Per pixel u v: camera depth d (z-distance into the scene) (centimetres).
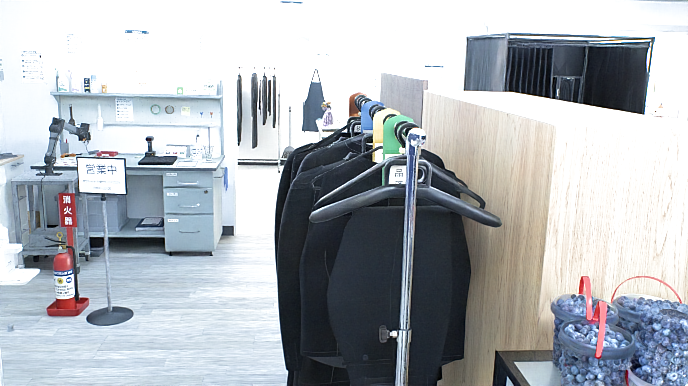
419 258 148.4
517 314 145.3
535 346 134.8
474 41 563.8
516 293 146.1
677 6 607.1
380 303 149.6
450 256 149.4
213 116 591.0
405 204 133.6
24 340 386.4
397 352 140.9
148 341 389.4
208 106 588.6
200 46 579.3
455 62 601.6
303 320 170.5
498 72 499.1
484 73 533.8
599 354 100.8
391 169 149.4
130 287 477.4
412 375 154.5
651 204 129.8
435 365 154.5
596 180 127.6
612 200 128.9
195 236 546.5
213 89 576.2
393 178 150.0
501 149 157.4
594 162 126.8
